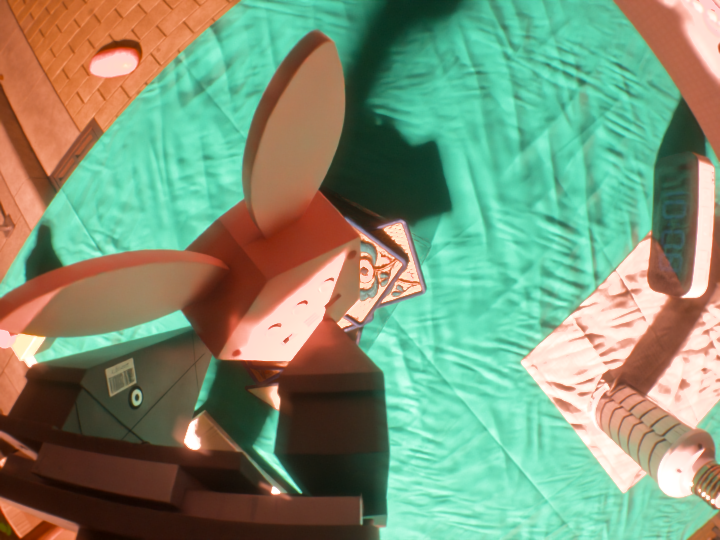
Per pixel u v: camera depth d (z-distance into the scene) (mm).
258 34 337
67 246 376
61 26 1190
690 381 357
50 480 55
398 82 337
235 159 354
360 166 349
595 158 335
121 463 58
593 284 351
